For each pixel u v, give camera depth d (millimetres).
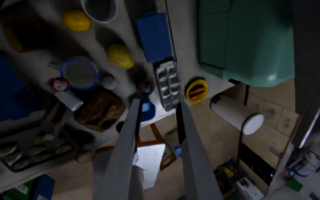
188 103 732
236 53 421
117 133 646
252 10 335
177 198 3104
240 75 440
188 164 79
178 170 2576
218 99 1957
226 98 1913
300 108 238
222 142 2715
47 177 1531
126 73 529
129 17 449
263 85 412
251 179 3029
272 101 1797
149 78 522
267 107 1902
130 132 83
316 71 197
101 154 651
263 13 317
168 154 1780
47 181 1506
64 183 1692
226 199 2683
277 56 349
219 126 2414
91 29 426
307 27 186
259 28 336
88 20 384
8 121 455
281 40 328
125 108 558
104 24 433
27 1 346
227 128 2543
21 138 493
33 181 1413
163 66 541
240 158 3078
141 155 762
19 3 341
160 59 503
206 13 478
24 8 350
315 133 243
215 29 465
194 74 656
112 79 491
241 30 380
